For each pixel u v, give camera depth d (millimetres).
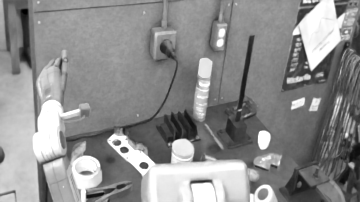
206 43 2035
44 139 1056
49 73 1179
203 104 2009
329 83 2606
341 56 2549
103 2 1707
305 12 2257
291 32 2273
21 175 2903
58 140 1059
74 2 1651
